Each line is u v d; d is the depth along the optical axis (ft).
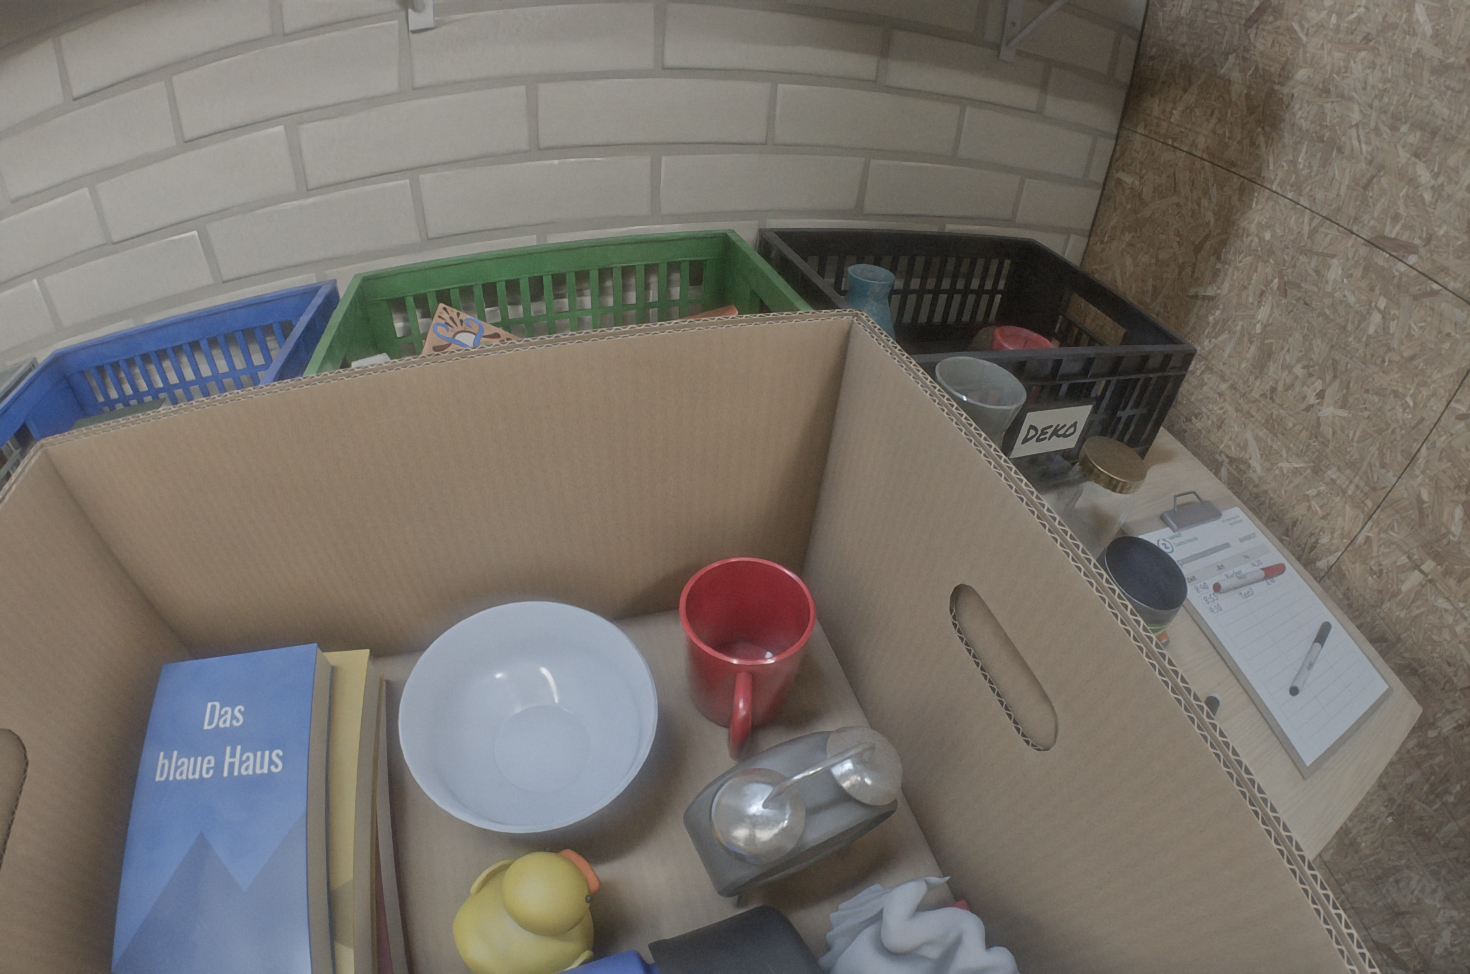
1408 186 1.141
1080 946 0.629
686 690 1.315
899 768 0.811
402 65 1.451
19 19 0.743
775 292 1.750
